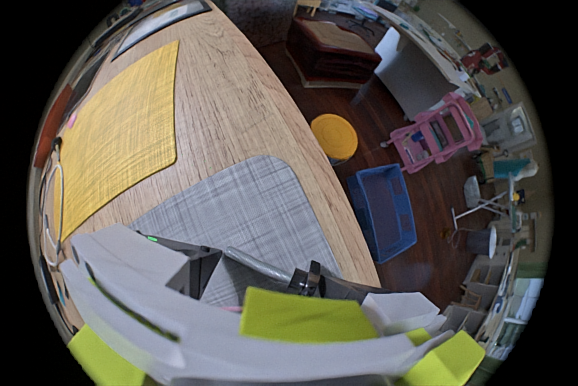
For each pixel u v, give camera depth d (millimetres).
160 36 128
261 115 138
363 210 1025
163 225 112
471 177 1491
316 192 139
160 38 127
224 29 147
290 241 129
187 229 116
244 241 123
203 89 132
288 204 131
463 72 426
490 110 1259
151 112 118
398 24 409
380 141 1237
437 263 1244
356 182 1026
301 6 1501
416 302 57
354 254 138
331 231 137
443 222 1309
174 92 126
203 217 120
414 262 1180
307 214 133
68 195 78
